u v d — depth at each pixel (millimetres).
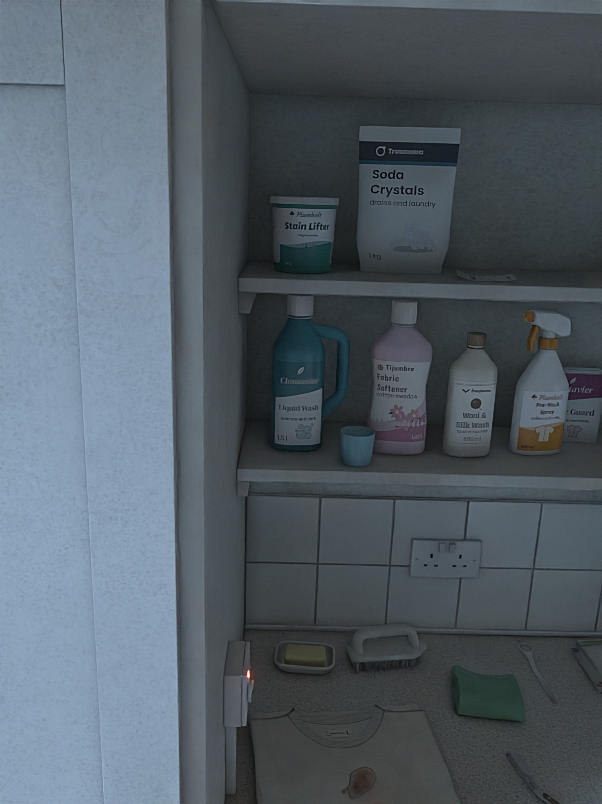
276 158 1329
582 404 1365
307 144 1323
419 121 1313
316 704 1357
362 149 1217
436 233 1227
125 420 694
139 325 669
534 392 1270
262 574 1551
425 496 1515
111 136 623
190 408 711
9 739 803
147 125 621
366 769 1191
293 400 1256
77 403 697
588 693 1410
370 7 618
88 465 706
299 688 1399
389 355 1237
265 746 1219
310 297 1233
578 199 1352
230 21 749
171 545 730
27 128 629
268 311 1407
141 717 786
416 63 954
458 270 1231
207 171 687
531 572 1553
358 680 1428
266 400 1456
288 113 1308
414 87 1165
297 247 1178
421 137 1207
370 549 1536
